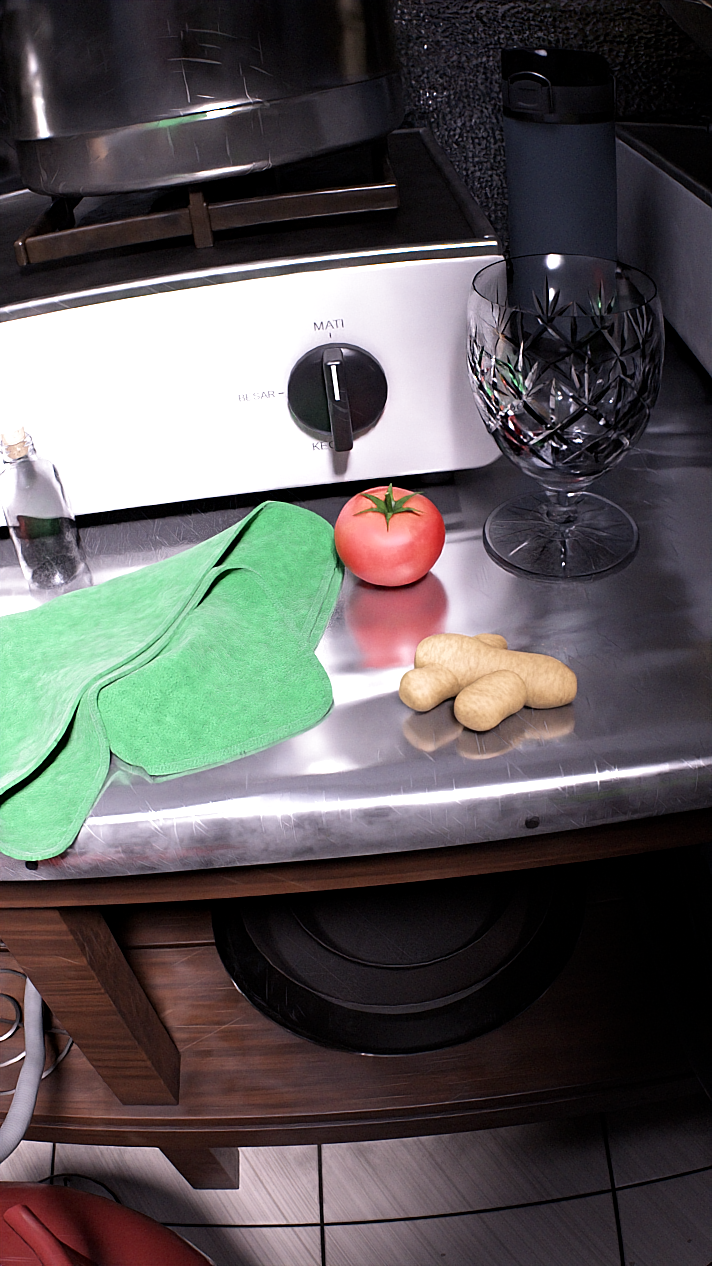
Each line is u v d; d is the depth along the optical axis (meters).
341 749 0.448
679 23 0.570
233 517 0.608
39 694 0.475
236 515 0.610
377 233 0.543
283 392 0.545
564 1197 0.855
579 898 0.842
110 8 0.442
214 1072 0.762
